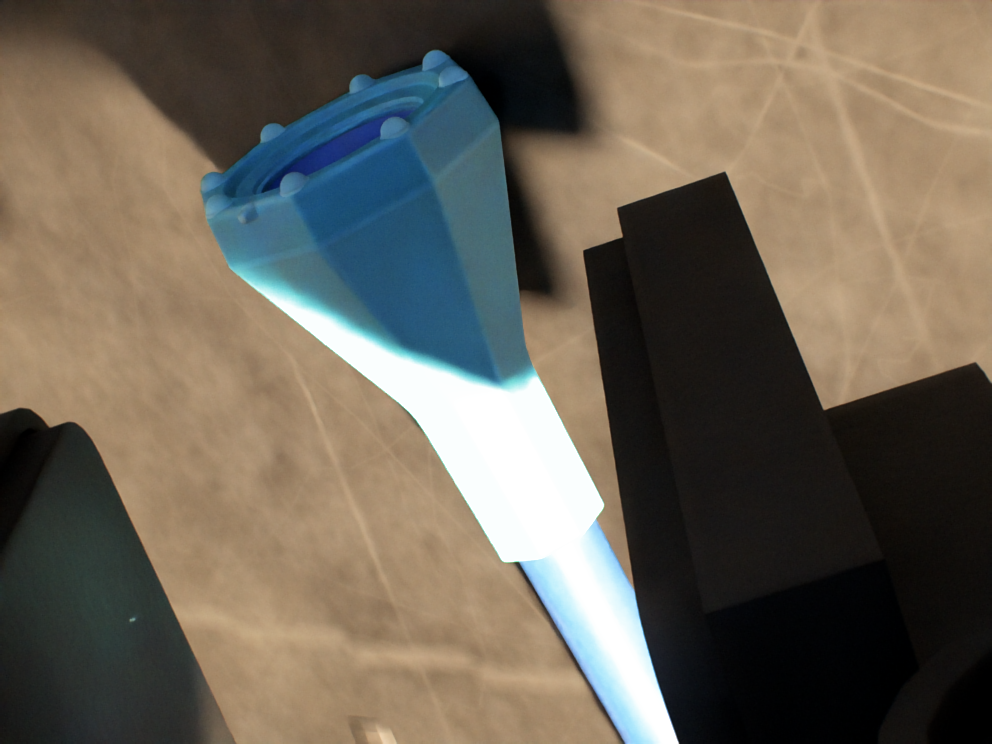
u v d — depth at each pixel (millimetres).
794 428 62
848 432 78
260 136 139
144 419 162
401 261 117
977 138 109
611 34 119
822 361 122
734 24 114
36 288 161
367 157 114
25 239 159
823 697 54
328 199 114
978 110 109
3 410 172
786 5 112
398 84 127
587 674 135
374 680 162
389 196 115
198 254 149
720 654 54
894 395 80
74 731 80
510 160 128
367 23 129
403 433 146
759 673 54
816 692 54
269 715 172
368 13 129
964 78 108
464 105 118
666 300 75
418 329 120
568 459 129
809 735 55
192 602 170
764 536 56
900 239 115
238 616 168
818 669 54
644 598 58
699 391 67
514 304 125
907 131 112
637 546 61
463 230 118
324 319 121
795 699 54
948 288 115
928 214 113
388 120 114
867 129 113
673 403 67
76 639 83
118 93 145
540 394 128
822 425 61
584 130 124
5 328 166
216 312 151
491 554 147
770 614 53
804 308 121
